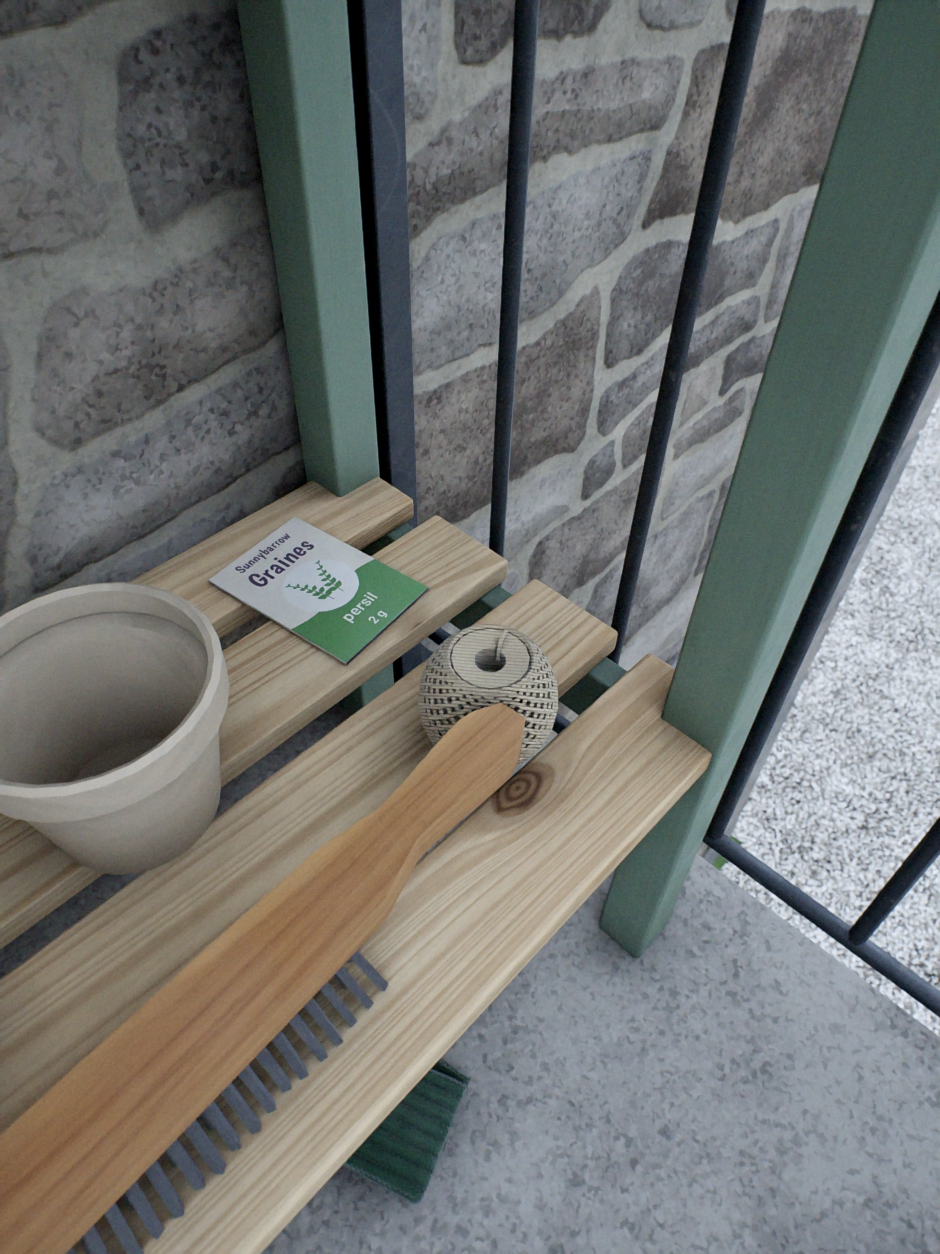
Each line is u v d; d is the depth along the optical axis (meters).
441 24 0.537
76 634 0.418
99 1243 0.296
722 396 1.168
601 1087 0.615
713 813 0.566
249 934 0.332
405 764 0.467
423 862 0.428
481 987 0.387
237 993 0.316
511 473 0.875
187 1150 0.341
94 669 0.432
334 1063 0.364
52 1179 0.276
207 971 0.322
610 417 0.966
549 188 0.691
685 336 0.427
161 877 0.419
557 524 1.008
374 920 0.345
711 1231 0.558
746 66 0.343
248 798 0.450
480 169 0.625
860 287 0.290
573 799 0.454
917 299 0.294
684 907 0.708
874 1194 0.574
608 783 0.461
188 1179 0.324
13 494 0.492
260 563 0.568
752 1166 0.583
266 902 0.340
